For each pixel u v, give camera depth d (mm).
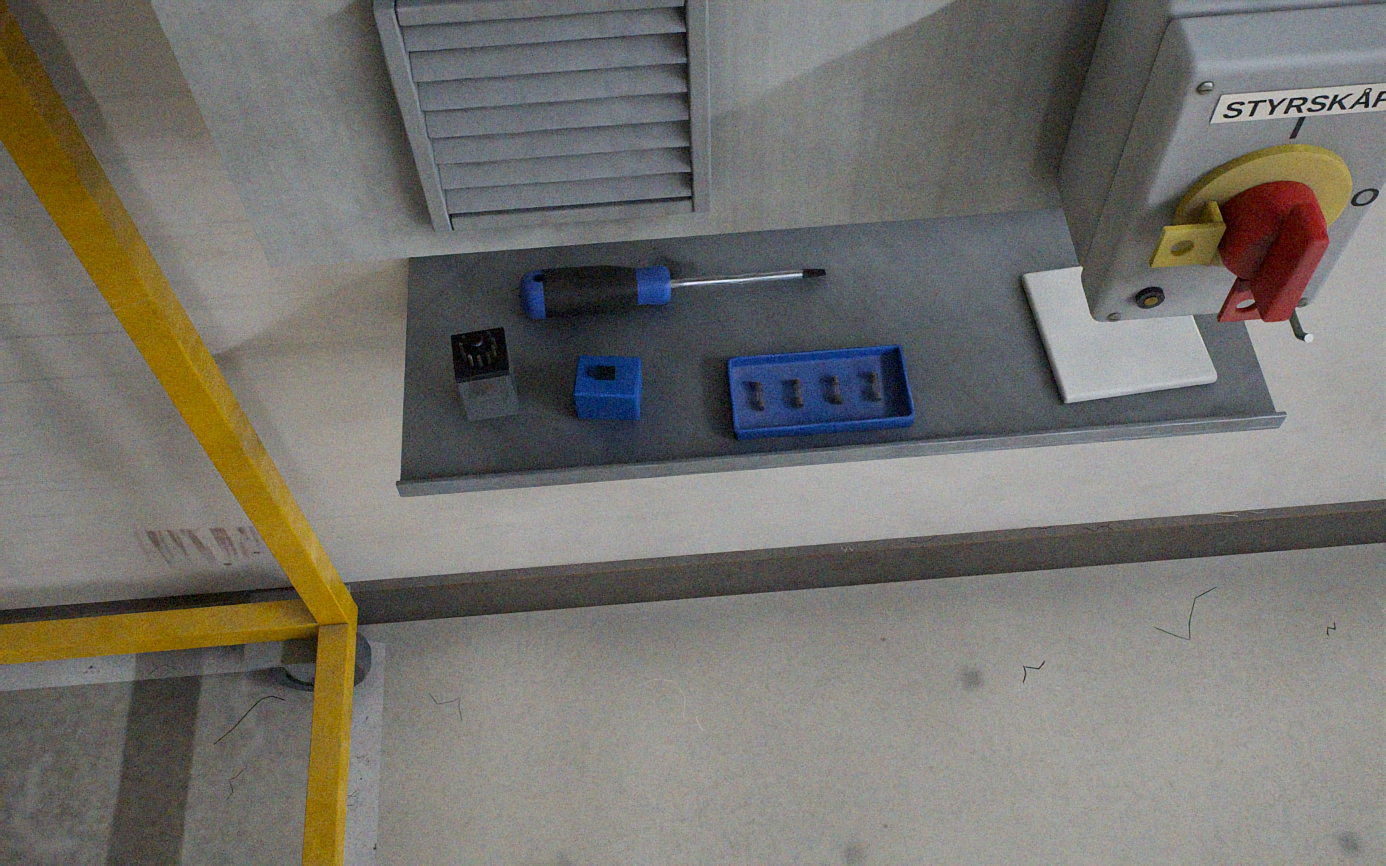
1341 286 1113
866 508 1376
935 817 1367
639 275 940
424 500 1294
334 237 647
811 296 958
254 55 551
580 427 906
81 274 981
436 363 936
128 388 1104
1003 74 591
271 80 562
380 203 630
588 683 1449
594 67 554
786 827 1365
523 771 1401
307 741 1423
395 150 602
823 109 601
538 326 950
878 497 1358
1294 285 519
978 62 584
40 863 1364
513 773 1400
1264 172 522
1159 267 576
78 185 786
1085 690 1432
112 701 1451
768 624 1479
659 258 979
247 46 547
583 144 594
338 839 1211
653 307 956
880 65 581
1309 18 491
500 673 1457
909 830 1361
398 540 1358
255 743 1423
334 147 597
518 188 619
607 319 952
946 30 568
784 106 597
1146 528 1437
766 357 918
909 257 974
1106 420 899
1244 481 1389
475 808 1382
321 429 1177
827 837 1359
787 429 889
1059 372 910
